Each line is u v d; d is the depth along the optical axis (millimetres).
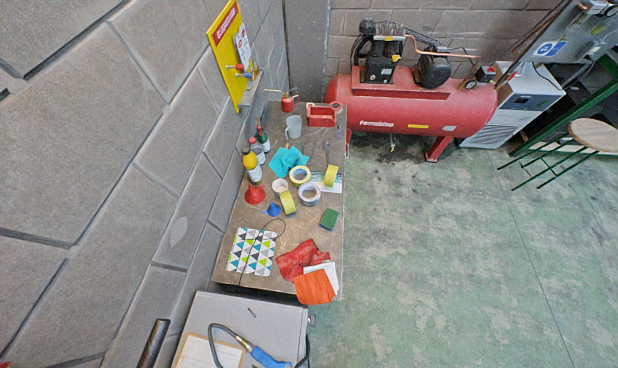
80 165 365
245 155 890
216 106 797
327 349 1398
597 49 1348
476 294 1520
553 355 1332
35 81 299
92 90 372
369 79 1595
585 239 1680
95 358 431
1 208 278
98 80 380
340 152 1158
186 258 705
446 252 1677
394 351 1377
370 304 1518
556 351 1341
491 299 1501
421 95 1603
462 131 1743
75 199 363
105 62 389
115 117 418
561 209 1815
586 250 1638
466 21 1674
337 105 1323
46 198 324
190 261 732
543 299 1487
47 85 312
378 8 1677
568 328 1398
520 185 1856
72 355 384
